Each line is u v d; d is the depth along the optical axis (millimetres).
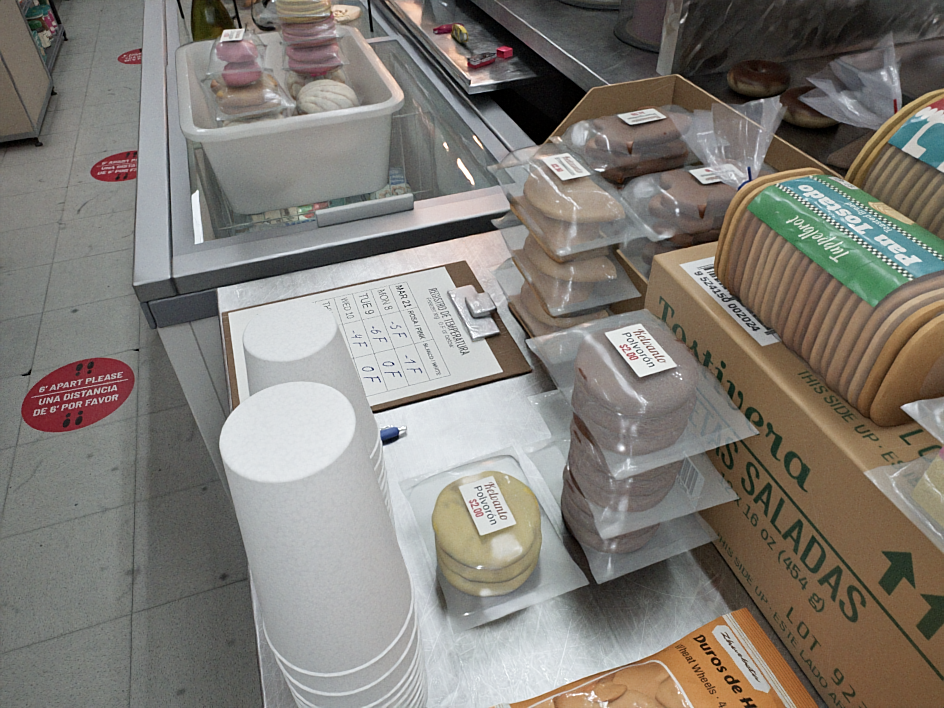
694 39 1076
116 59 4108
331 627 361
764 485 504
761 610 548
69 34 4488
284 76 1308
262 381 434
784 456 474
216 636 1431
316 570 332
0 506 1689
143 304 948
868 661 442
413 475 660
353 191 1099
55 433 1866
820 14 1123
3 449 1827
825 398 450
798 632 507
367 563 351
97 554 1583
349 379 461
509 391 742
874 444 420
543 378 756
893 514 393
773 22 1105
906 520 385
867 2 1138
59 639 1433
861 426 432
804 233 437
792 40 1139
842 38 1167
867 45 1196
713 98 851
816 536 462
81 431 1869
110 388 1992
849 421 435
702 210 683
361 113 990
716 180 705
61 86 3795
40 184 2941
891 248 407
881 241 413
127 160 3094
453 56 1436
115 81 3836
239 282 979
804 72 1122
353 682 400
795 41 1141
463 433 698
